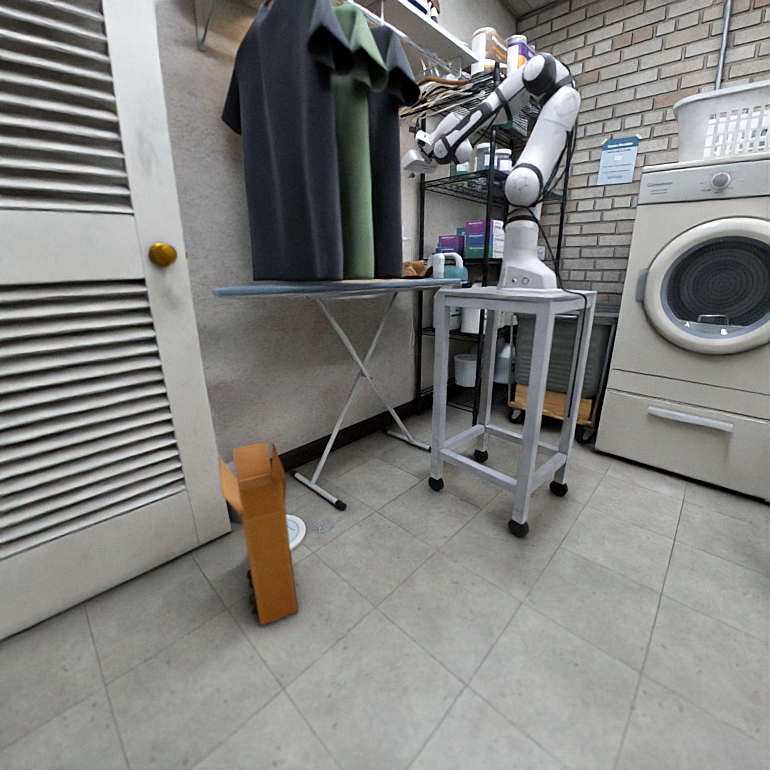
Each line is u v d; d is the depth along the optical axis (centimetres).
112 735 70.5
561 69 103.6
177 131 111.9
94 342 91.3
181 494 115.2
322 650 89.5
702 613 95.9
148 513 109.1
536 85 104.5
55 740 68.9
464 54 150.1
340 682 82.1
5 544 87.5
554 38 222.4
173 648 89.3
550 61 100.8
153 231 95.1
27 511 88.8
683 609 97.5
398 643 91.2
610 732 70.9
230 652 88.7
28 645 88.1
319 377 174.7
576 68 218.4
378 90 93.3
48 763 65.1
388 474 168.2
